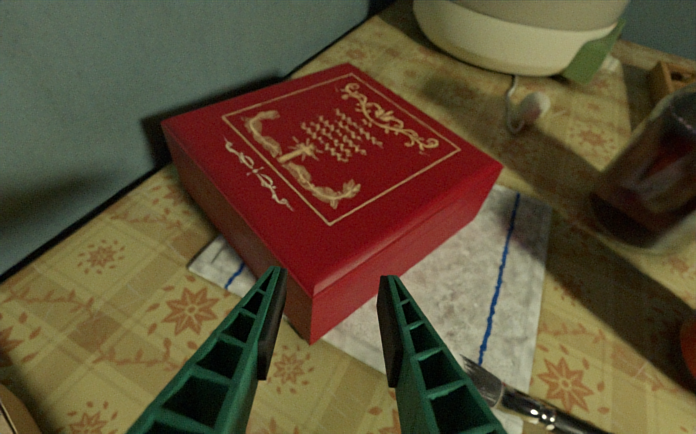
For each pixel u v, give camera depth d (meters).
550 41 0.513
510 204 0.383
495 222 0.364
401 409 0.077
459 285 0.311
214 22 0.378
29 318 0.258
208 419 0.068
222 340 0.074
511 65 0.548
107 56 0.295
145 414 0.055
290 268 0.220
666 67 0.594
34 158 0.278
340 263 0.221
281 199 0.249
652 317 0.317
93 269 0.288
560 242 0.362
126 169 0.357
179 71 0.365
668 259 0.364
